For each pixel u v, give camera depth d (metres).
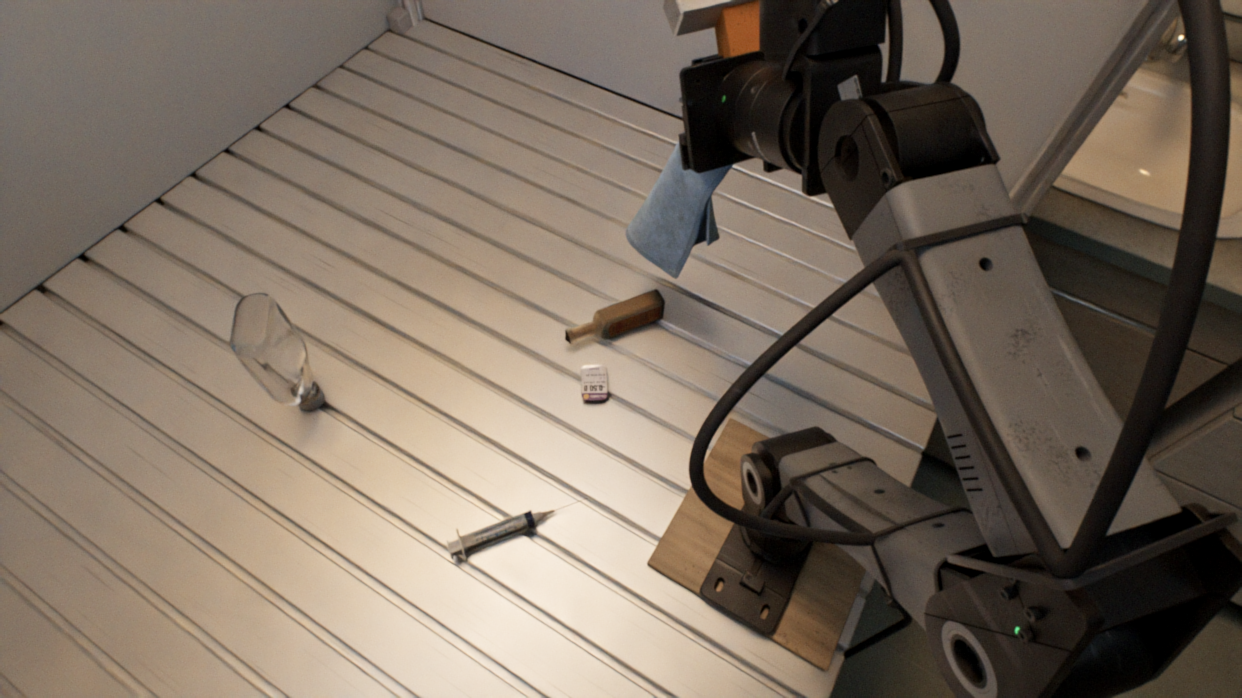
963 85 0.775
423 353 0.789
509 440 0.731
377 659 0.611
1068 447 0.277
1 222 0.770
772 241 0.892
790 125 0.396
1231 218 0.908
